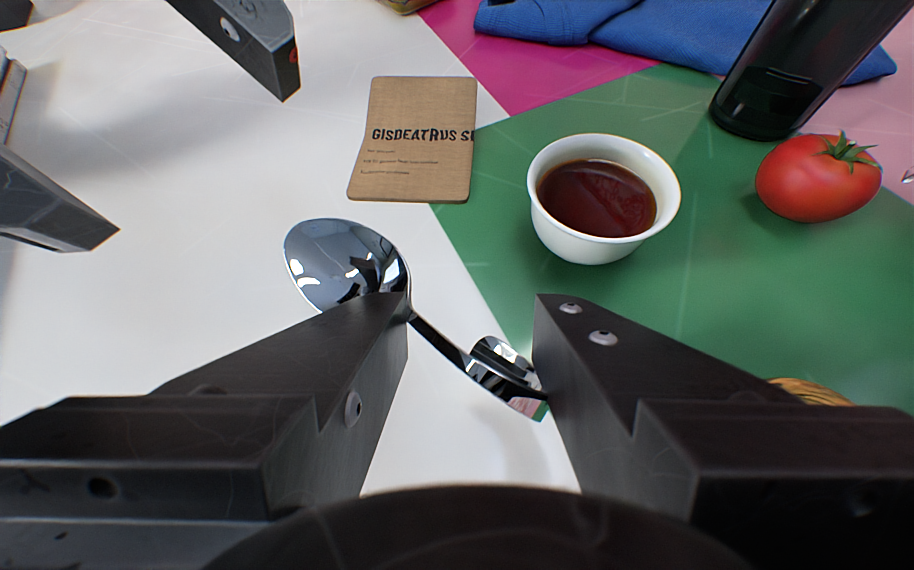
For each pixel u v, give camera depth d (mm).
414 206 253
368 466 74
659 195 191
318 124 305
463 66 340
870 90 296
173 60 370
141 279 231
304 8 417
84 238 98
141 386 195
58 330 215
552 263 224
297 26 395
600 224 189
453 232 240
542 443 172
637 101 302
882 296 203
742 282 211
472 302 212
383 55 357
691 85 310
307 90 332
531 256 227
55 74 366
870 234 224
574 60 337
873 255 216
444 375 191
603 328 88
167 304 221
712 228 232
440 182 258
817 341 191
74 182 282
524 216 244
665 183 187
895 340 190
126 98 338
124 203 267
